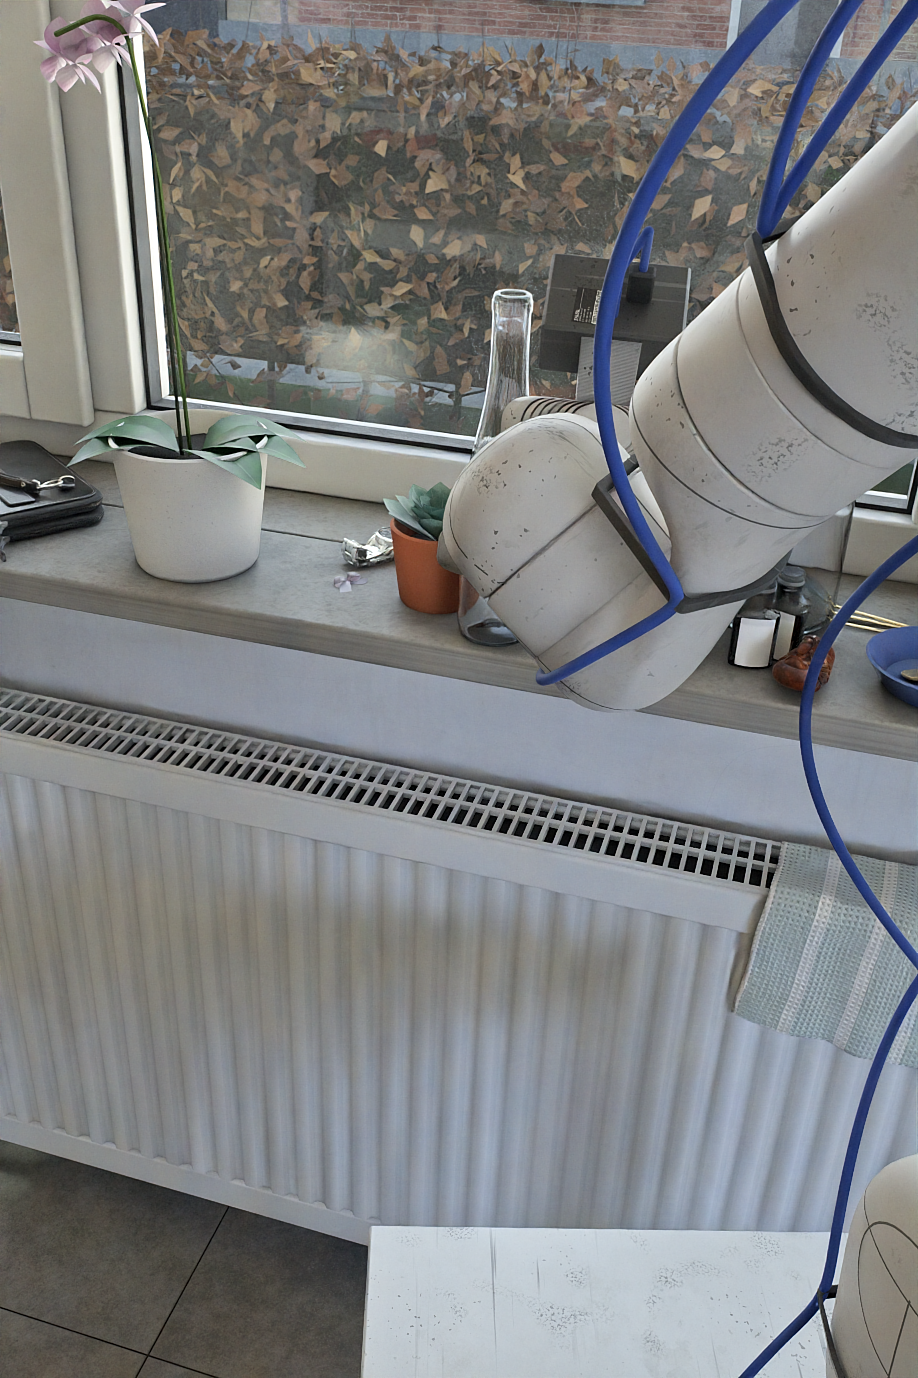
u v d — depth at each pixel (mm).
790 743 1149
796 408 336
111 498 1251
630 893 1138
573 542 416
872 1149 1199
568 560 417
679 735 1178
